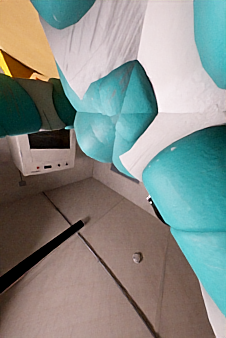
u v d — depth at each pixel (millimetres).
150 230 1916
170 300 1169
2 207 1719
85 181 3006
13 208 1736
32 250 1280
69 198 2211
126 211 2229
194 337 1024
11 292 1000
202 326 1090
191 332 1040
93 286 1114
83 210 1992
